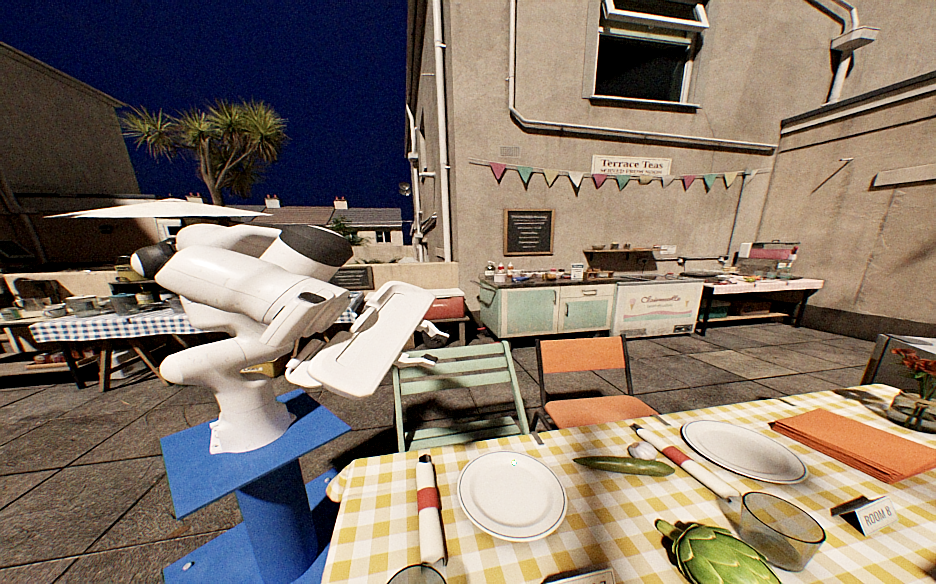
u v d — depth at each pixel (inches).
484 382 40.37
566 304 96.23
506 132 103.06
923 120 90.81
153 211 168.80
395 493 20.45
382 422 61.60
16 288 88.14
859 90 126.06
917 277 94.24
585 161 111.22
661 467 21.13
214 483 23.65
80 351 83.61
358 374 11.07
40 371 75.68
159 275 11.05
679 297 106.46
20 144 227.78
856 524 17.78
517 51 97.06
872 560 15.77
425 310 14.84
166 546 36.77
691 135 116.69
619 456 23.64
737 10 107.28
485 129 101.49
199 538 37.70
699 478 20.80
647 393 71.95
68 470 49.57
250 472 24.74
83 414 66.21
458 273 113.28
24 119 231.57
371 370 11.38
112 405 69.79
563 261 120.47
